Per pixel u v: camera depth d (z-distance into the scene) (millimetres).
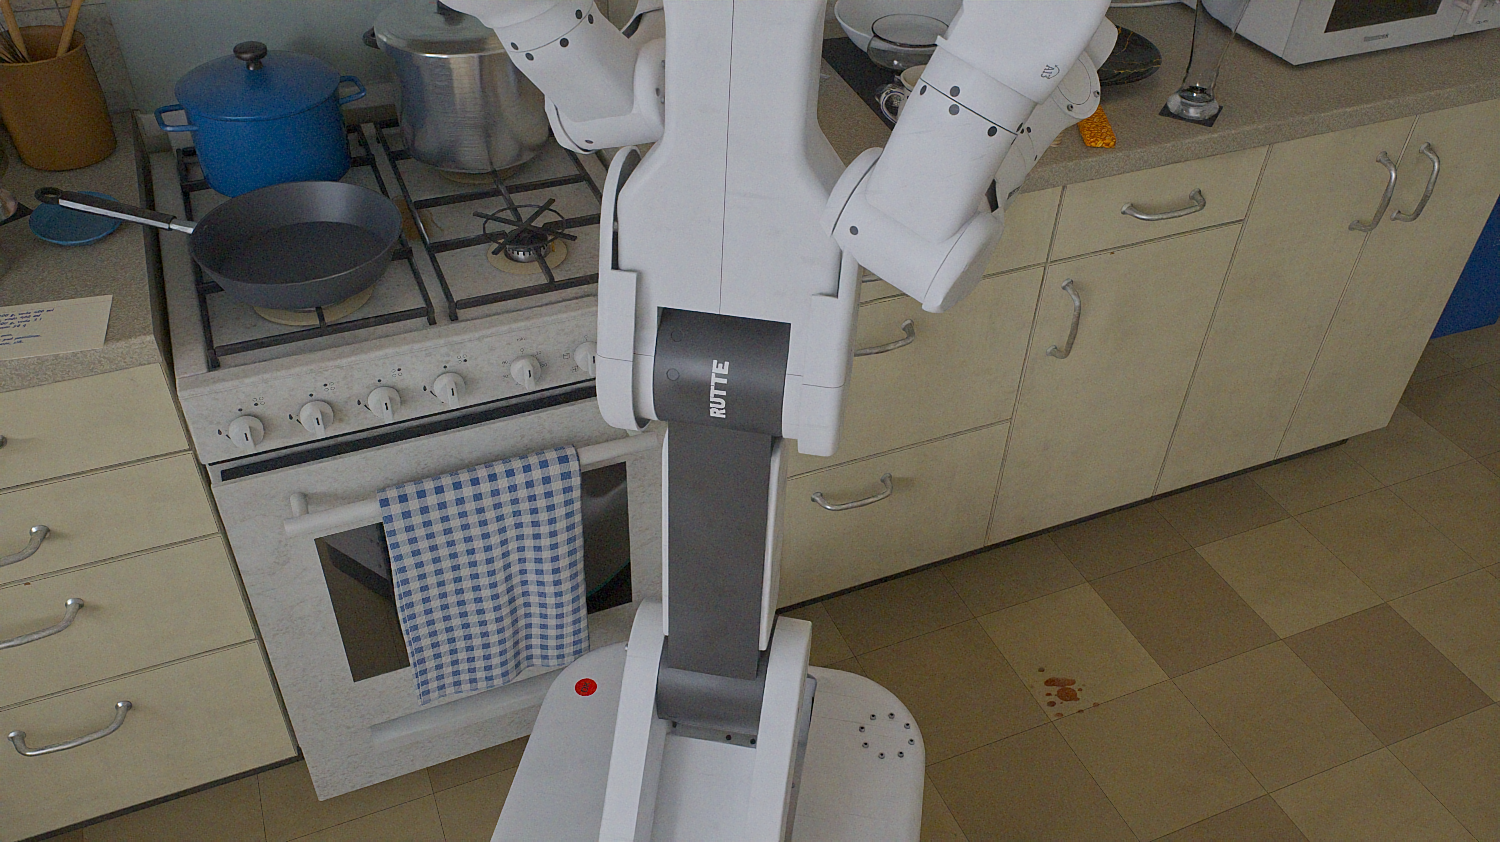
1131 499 2361
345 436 1514
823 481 1970
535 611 1679
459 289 1532
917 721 2083
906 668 2170
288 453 1496
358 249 1514
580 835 1477
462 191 1719
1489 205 2234
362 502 1468
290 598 1578
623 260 1035
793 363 1054
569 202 1706
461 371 1478
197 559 1576
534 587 1647
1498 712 2144
